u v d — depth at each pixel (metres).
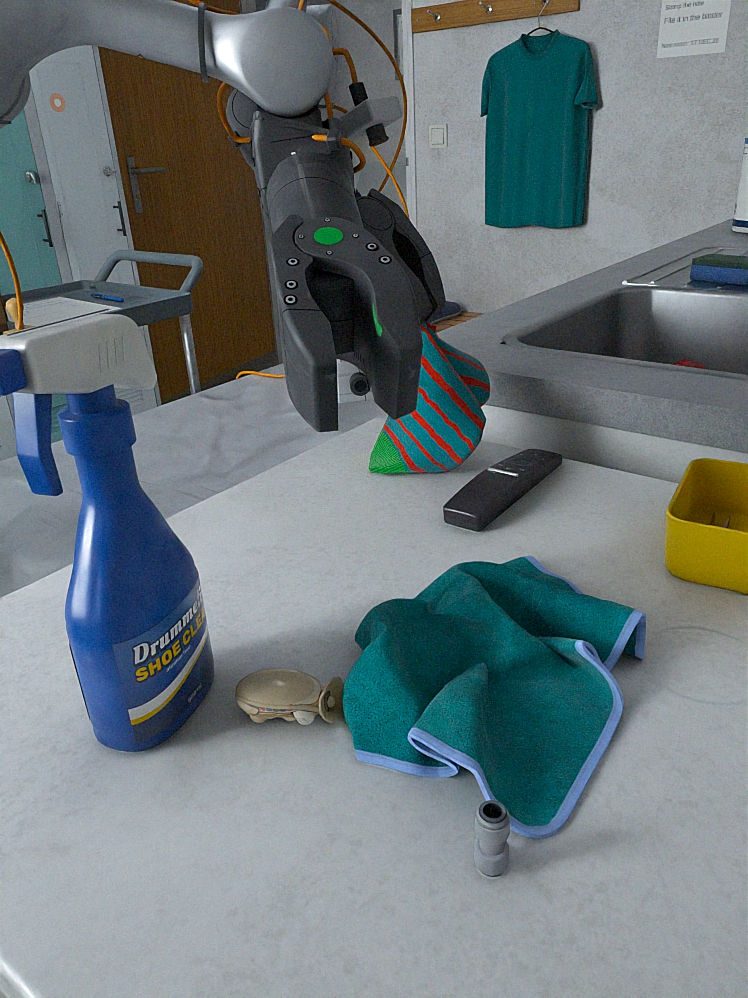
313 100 0.544
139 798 0.378
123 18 0.519
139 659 0.381
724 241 1.566
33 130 2.497
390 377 0.457
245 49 0.525
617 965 0.293
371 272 0.453
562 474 0.705
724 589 0.522
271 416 1.042
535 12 2.606
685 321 1.147
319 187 0.519
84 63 2.578
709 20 2.326
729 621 0.489
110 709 0.390
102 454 0.354
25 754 0.409
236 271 3.611
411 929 0.310
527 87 2.665
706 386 0.729
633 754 0.390
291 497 0.686
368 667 0.406
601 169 2.685
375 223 0.676
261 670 0.428
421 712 0.396
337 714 0.417
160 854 0.348
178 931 0.313
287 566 0.576
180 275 3.264
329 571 0.566
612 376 0.771
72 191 2.649
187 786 0.384
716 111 2.407
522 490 0.657
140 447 0.958
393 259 0.461
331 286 0.465
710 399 0.695
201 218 3.330
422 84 2.976
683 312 1.145
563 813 0.355
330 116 0.624
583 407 0.757
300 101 0.542
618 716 0.410
